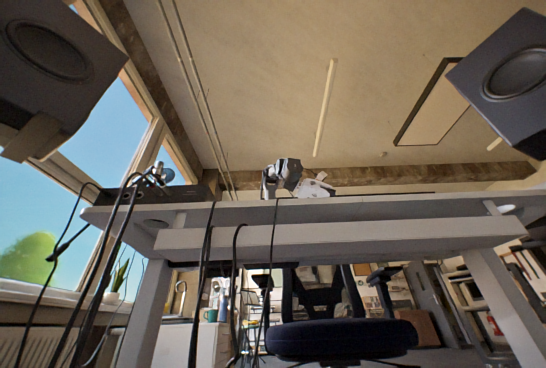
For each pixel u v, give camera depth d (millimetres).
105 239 342
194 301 2800
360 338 678
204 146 3633
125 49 2095
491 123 768
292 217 563
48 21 639
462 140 3769
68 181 1462
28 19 595
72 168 1463
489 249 702
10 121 546
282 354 715
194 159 3675
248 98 2917
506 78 767
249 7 2096
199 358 1515
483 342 5434
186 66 2534
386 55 2523
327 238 472
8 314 1013
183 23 2182
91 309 289
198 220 555
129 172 2099
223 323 1771
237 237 475
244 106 3018
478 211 580
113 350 1553
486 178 4296
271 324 5711
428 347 4893
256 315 5835
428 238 471
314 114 3180
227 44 2358
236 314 3141
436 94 2491
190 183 3878
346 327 702
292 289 1285
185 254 494
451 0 2115
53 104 577
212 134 3420
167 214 520
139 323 589
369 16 2197
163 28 2211
